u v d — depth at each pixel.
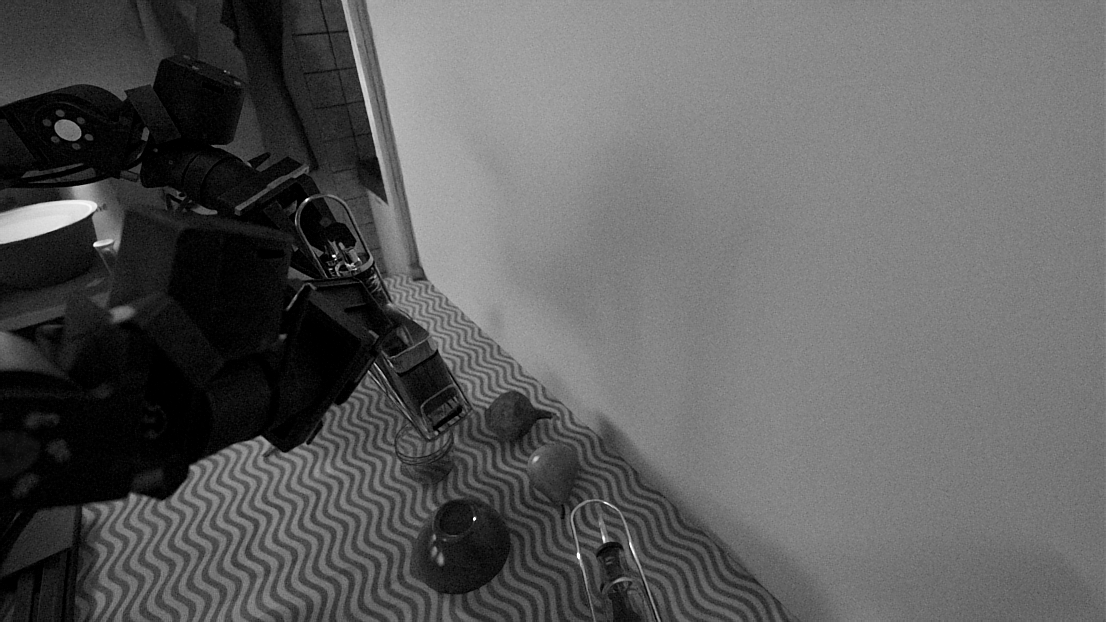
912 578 0.420
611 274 0.618
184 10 1.280
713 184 0.447
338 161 1.668
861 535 0.447
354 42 0.992
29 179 0.466
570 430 0.806
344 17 1.513
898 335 0.360
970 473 0.353
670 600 0.578
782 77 0.364
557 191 0.650
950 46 0.282
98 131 0.451
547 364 0.853
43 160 0.456
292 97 1.519
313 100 1.554
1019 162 0.275
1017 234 0.286
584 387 0.775
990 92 0.275
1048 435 0.307
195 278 0.229
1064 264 0.274
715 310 0.498
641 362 0.630
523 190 0.719
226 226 0.250
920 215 0.323
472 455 0.771
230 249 0.238
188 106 0.470
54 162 0.459
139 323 0.207
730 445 0.548
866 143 0.334
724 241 0.459
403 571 0.620
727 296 0.479
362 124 1.665
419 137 0.968
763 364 0.472
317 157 1.626
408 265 1.248
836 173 0.357
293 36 1.460
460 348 1.001
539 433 0.804
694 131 0.444
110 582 0.623
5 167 0.450
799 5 0.338
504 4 0.604
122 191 1.377
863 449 0.416
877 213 0.344
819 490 0.468
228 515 0.697
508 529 0.661
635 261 0.572
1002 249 0.294
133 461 0.218
